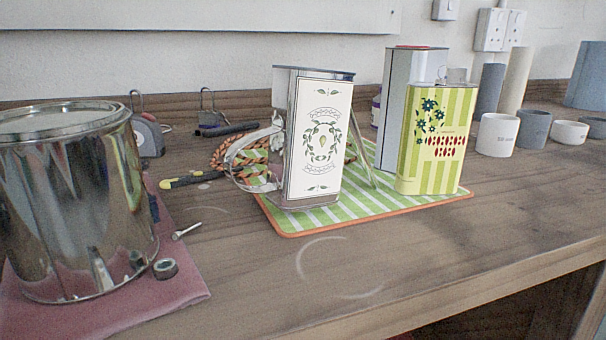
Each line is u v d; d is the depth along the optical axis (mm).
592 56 972
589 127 701
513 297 697
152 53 705
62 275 236
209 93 755
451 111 386
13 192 208
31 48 626
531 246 332
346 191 435
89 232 235
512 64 811
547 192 451
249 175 469
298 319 243
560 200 429
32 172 206
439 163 410
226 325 237
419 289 274
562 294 548
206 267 295
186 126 742
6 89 634
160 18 658
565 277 541
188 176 462
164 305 248
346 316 248
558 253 332
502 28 964
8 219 217
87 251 238
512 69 813
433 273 292
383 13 824
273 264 301
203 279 281
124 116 264
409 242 337
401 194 425
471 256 316
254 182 457
